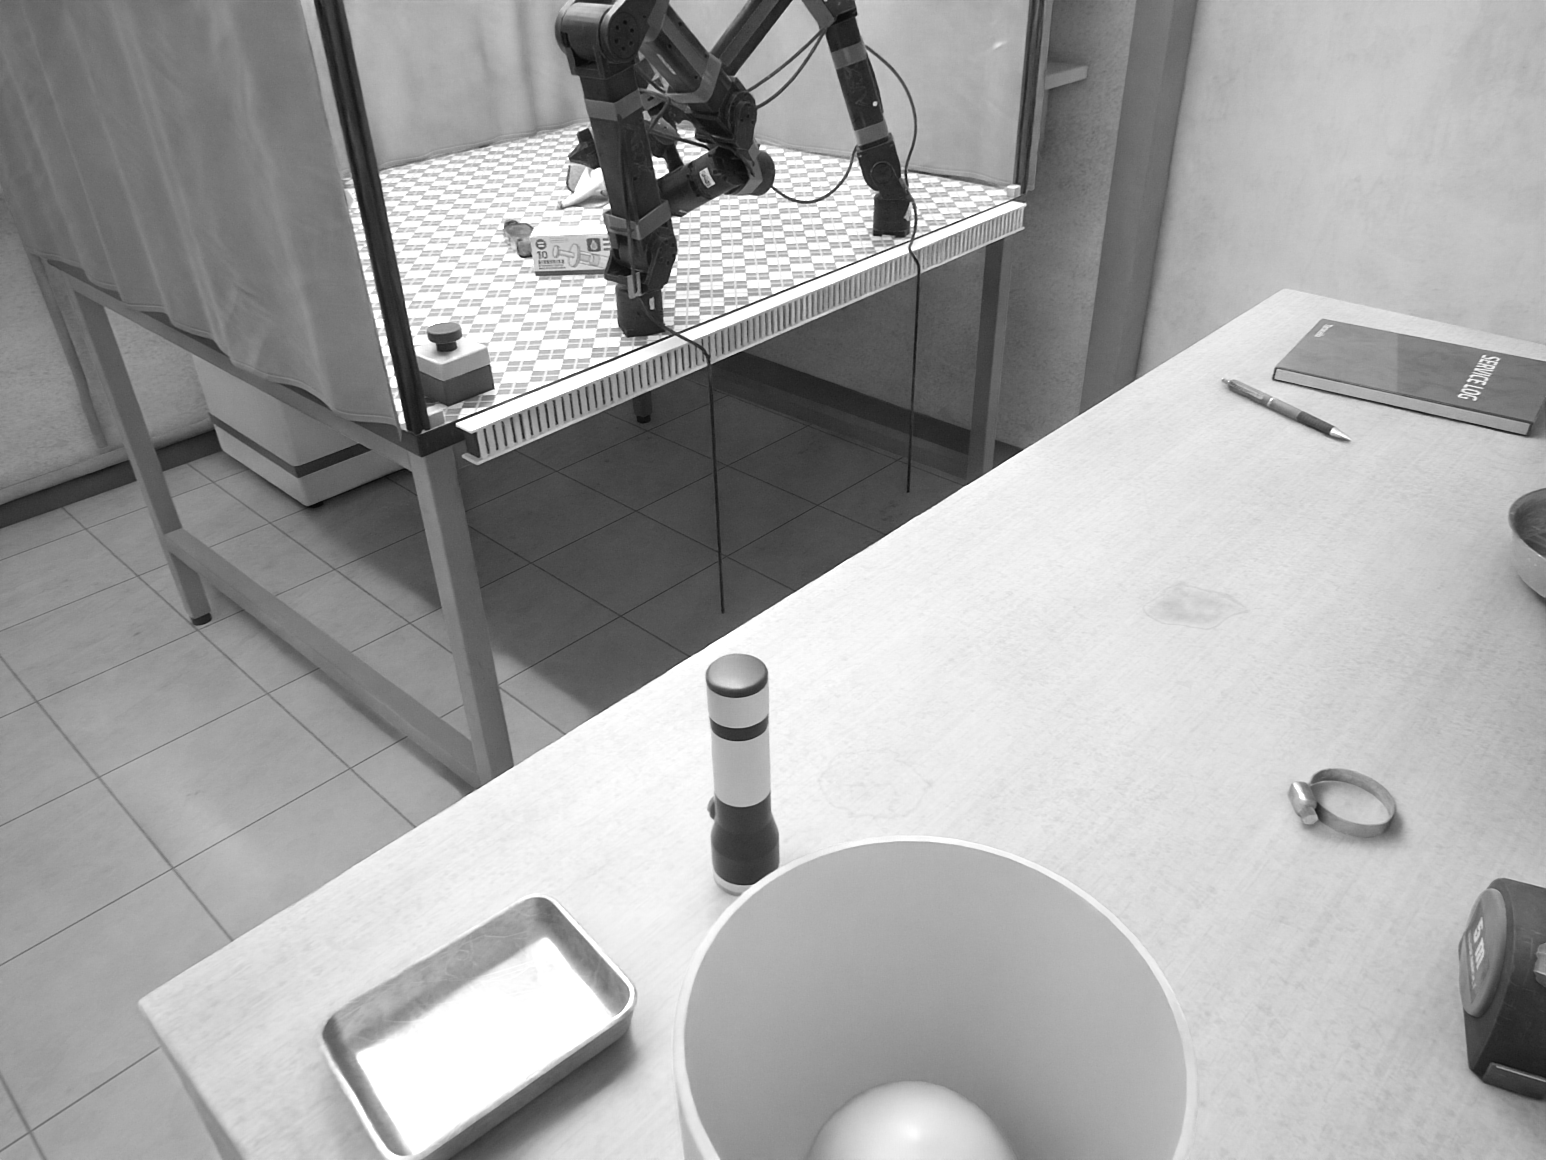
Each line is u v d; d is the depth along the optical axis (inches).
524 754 76.71
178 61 47.50
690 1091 10.63
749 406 122.64
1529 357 42.78
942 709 26.37
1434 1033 19.08
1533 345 43.74
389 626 89.58
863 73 67.12
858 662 27.93
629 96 52.57
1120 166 87.13
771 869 21.71
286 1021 19.74
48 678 84.86
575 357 56.68
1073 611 29.55
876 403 115.34
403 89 89.19
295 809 72.79
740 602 91.36
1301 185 82.35
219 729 79.55
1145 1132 10.98
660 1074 18.74
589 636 87.90
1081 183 90.35
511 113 97.64
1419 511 33.45
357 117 42.81
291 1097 18.54
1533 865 22.09
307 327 50.32
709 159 59.21
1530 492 30.94
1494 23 70.68
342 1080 17.82
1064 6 85.42
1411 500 34.00
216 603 92.82
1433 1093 18.18
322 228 46.21
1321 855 22.41
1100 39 84.57
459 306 63.26
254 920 65.33
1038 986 12.33
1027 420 103.51
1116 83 85.10
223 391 106.55
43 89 60.83
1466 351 41.99
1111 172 88.25
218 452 115.99
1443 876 21.90
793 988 12.67
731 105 58.08
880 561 31.77
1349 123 78.54
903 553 32.10
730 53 66.84
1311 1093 18.23
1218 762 24.69
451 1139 17.04
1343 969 20.18
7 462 102.47
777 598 91.73
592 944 19.92
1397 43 74.66
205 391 110.13
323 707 81.34
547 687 82.72
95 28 52.61
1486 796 23.67
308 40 40.63
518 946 20.76
